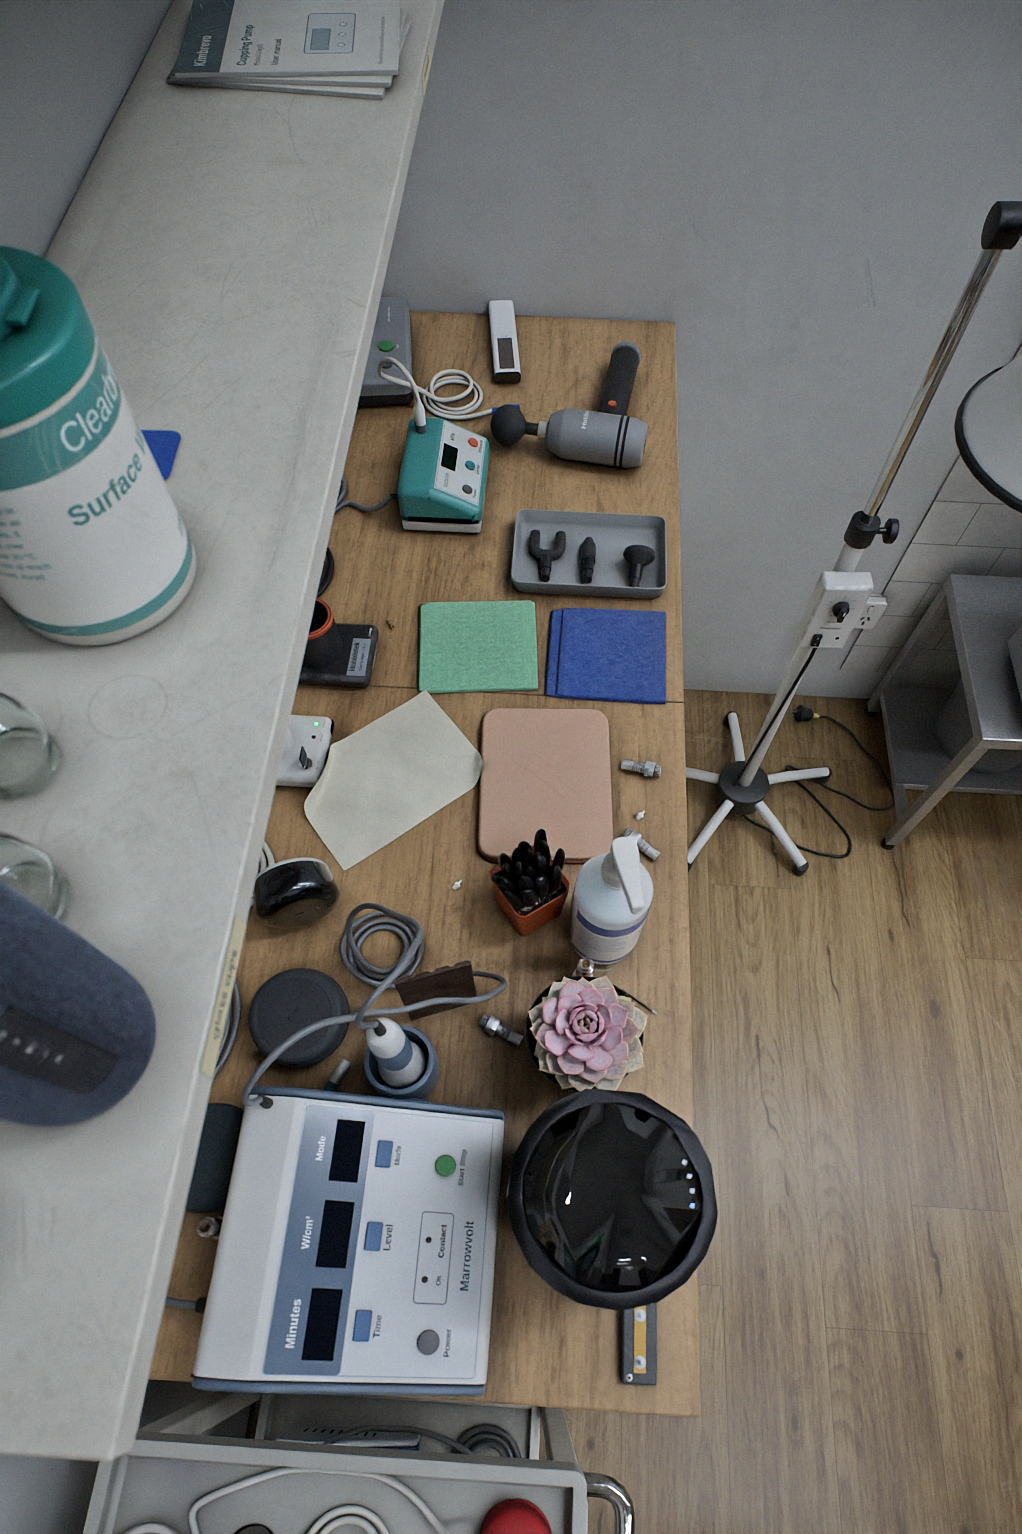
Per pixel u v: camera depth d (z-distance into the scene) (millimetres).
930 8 937
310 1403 1052
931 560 1656
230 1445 702
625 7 952
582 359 1223
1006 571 1670
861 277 1196
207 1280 713
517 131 1063
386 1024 637
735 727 1969
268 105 748
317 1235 636
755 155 1071
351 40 774
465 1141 699
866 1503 1390
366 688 973
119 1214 363
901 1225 1571
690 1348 694
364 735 945
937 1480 1404
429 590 1037
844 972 1779
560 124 1054
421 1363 626
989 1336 1494
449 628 1004
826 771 1933
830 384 1343
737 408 1391
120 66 752
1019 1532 1375
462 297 1254
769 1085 1678
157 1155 373
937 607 1704
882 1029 1728
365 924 844
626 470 1127
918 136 1043
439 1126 697
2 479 384
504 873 765
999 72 983
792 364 1317
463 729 950
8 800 448
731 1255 1547
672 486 1115
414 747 939
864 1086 1679
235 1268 617
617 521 1067
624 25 966
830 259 1177
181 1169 376
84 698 477
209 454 561
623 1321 691
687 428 1430
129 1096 384
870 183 1091
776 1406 1447
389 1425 1003
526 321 1259
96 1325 345
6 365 356
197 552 524
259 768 458
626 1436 1428
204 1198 704
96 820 444
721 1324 1500
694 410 1399
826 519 1587
